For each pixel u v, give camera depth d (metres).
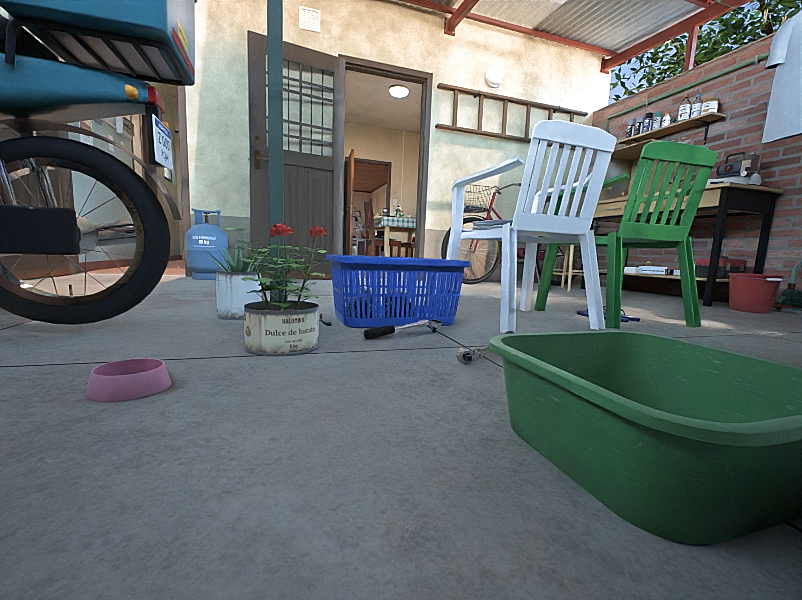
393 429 0.620
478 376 0.910
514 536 0.394
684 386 0.680
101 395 0.677
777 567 0.368
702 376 0.654
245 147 3.279
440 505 0.437
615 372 0.759
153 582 0.323
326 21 3.329
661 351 0.727
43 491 0.432
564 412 0.490
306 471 0.493
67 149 1.067
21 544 0.356
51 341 1.056
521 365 0.538
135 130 5.066
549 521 0.418
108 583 0.320
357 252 12.241
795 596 0.336
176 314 1.533
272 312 0.988
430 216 3.907
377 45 3.492
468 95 3.839
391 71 3.574
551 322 1.727
